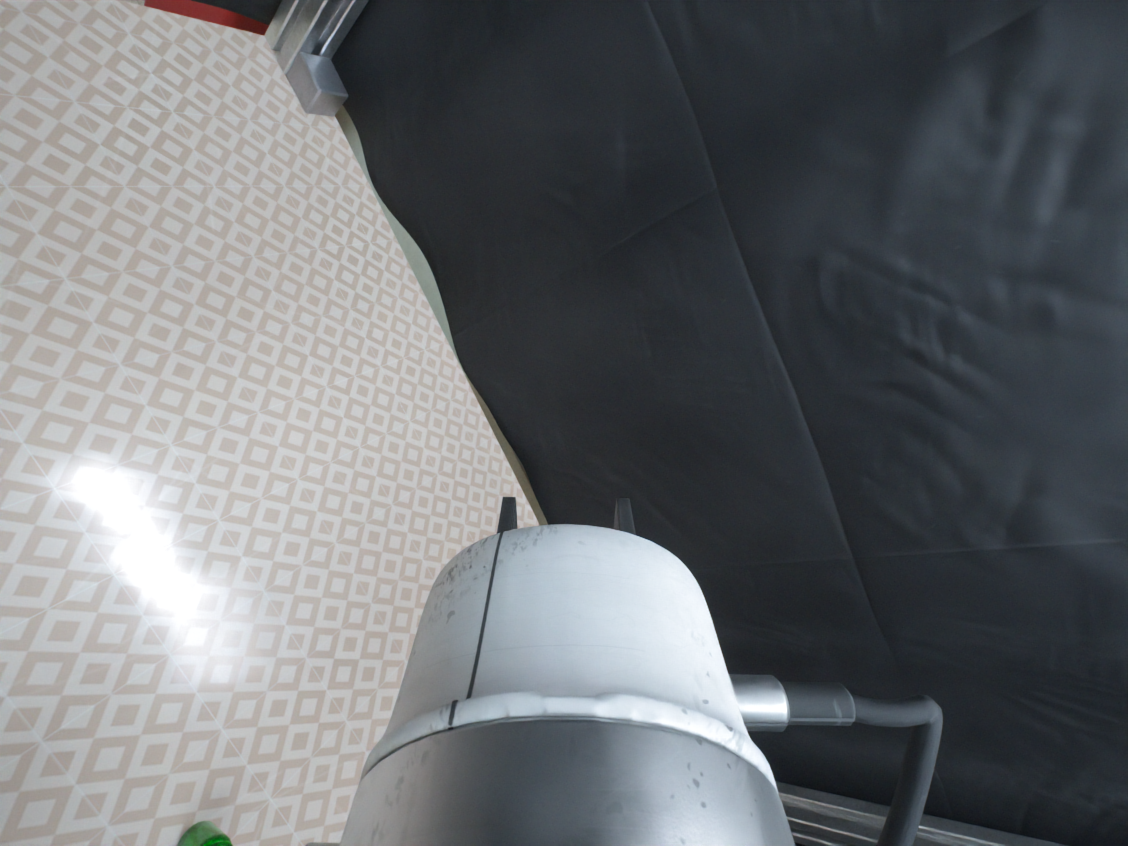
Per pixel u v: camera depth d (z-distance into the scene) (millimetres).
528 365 534
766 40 337
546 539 116
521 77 416
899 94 304
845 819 522
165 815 299
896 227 328
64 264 326
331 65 496
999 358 333
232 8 462
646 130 399
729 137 368
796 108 339
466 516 533
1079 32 258
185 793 308
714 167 377
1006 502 359
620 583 105
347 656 403
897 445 388
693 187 388
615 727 67
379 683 418
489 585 106
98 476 313
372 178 542
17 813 257
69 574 293
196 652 329
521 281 507
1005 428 348
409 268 557
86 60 364
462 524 526
